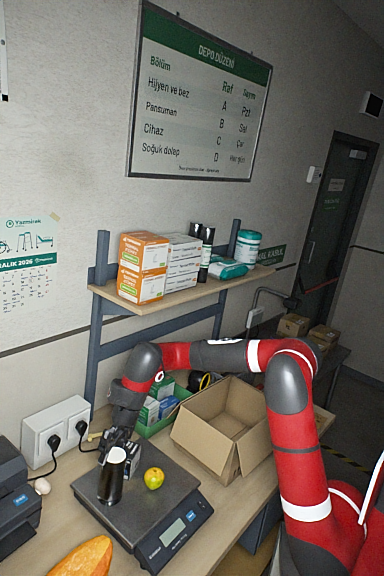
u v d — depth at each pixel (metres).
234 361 1.107
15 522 1.069
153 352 1.103
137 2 1.221
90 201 1.301
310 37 2.020
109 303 1.377
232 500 1.326
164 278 1.326
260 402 1.612
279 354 0.931
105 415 1.615
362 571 1.048
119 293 1.319
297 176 2.402
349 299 3.866
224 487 1.370
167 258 1.361
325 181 2.924
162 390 1.680
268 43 1.773
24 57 1.024
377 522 1.007
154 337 1.726
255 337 2.594
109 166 1.317
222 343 1.147
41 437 1.287
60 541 1.126
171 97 1.423
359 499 1.046
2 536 1.057
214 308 2.051
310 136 2.363
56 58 1.084
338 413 3.368
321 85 2.266
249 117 1.821
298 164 2.361
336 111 2.524
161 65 1.347
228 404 1.722
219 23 1.508
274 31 1.780
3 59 0.975
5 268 1.149
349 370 3.980
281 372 0.900
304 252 2.861
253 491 1.374
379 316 3.727
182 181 1.616
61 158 1.178
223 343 1.145
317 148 2.488
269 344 1.078
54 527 1.159
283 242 2.551
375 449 3.021
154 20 1.274
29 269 1.208
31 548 1.103
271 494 1.389
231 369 1.126
